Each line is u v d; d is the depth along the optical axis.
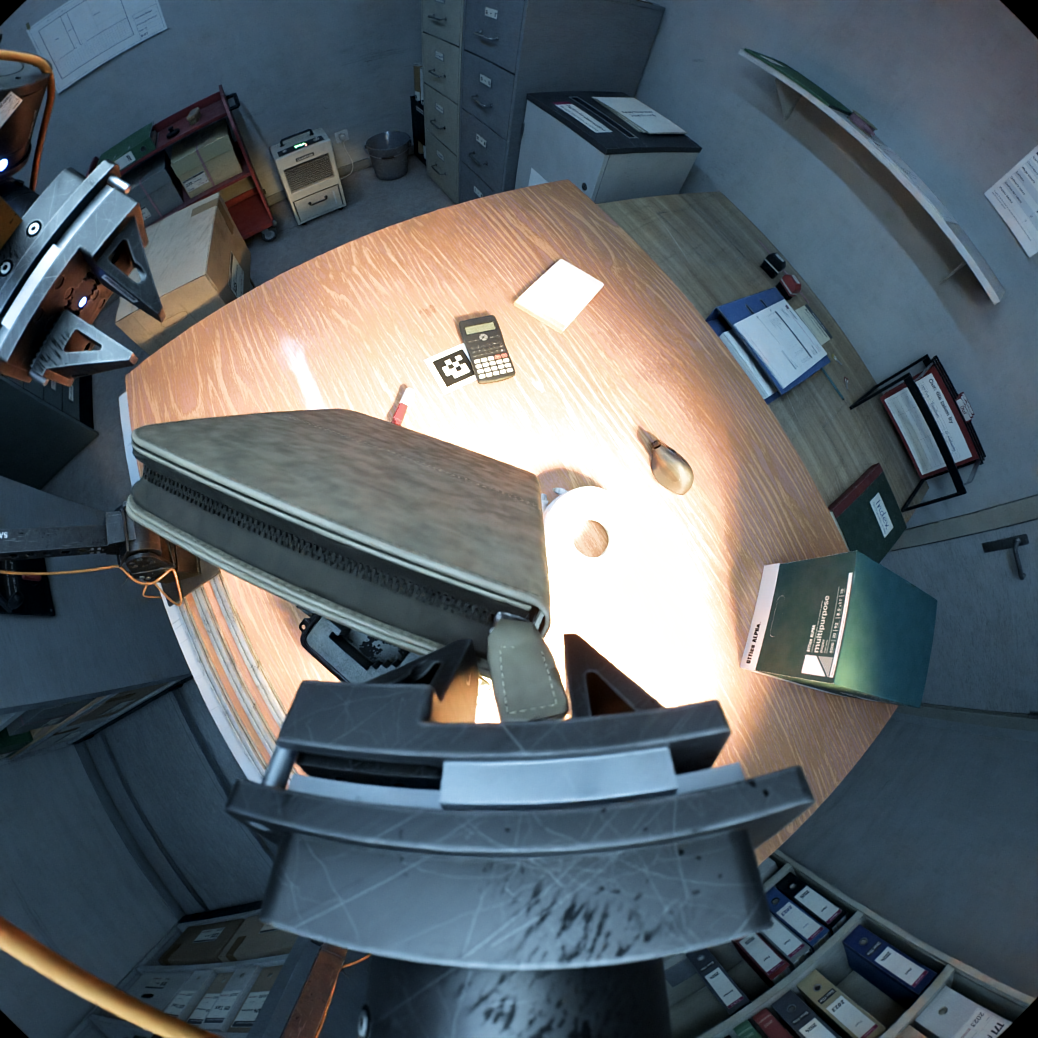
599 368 0.769
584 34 0.770
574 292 0.791
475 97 1.143
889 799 1.047
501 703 0.098
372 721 0.069
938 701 1.128
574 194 0.893
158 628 1.104
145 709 1.217
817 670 0.483
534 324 0.776
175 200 1.164
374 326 0.739
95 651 0.754
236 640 0.574
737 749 0.641
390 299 0.757
